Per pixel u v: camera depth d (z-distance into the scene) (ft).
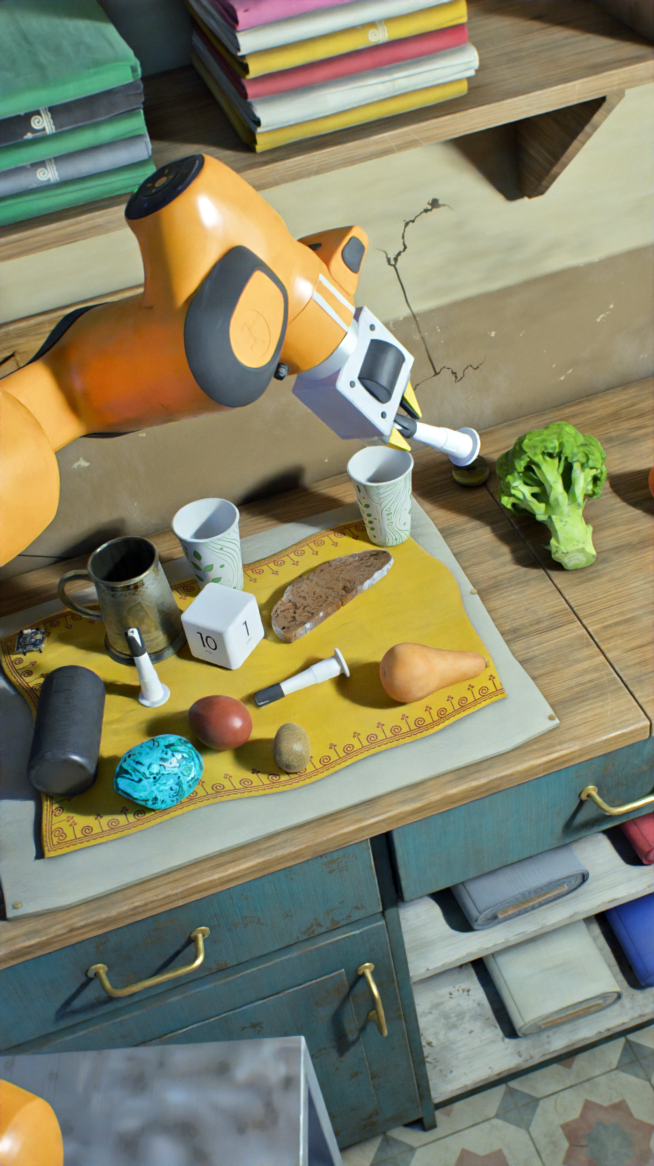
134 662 4.987
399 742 4.568
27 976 4.407
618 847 5.734
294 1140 3.784
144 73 4.362
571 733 4.553
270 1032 5.143
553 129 4.615
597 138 5.084
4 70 3.603
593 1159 6.193
